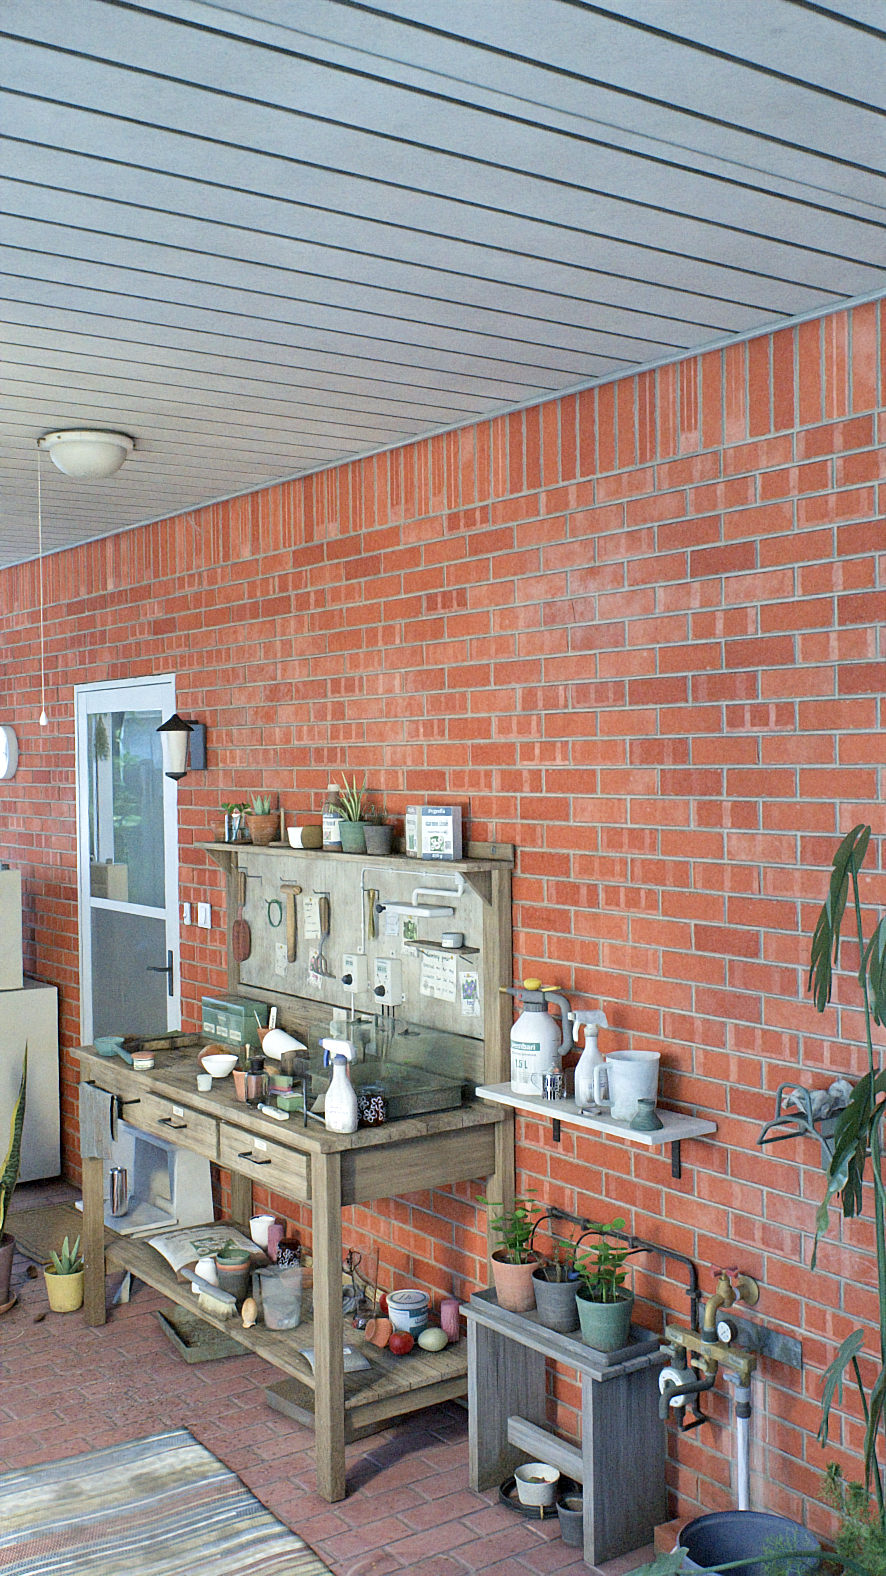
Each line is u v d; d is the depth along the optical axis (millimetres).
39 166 2322
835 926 2814
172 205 2492
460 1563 3434
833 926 2802
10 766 6948
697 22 1893
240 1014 4881
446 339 3316
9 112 2127
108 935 6189
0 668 7116
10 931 6415
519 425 3958
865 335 3057
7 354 3389
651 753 3583
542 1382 3873
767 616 3284
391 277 2882
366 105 2120
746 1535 3133
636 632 3617
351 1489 3785
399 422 4131
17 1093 6444
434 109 2136
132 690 5943
